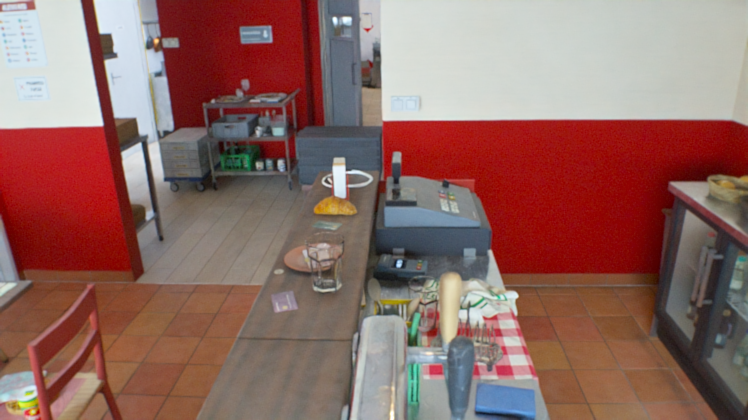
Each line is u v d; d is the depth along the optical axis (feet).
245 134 17.082
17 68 10.248
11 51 10.116
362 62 39.173
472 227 6.057
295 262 4.708
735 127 9.768
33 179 11.103
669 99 9.825
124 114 22.053
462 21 9.535
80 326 5.617
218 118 18.795
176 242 13.941
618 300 10.723
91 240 11.561
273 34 17.656
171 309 10.796
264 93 18.391
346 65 18.034
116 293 11.445
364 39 39.643
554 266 11.201
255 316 3.946
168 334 9.953
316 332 3.737
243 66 18.089
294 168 18.059
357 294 4.221
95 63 10.291
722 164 10.211
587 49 9.588
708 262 7.194
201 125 18.919
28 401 5.208
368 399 2.300
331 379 3.257
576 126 10.109
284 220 15.230
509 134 10.237
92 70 10.194
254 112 18.652
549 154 10.336
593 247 10.997
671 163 10.265
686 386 8.218
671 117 9.943
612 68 9.683
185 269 12.469
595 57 9.631
